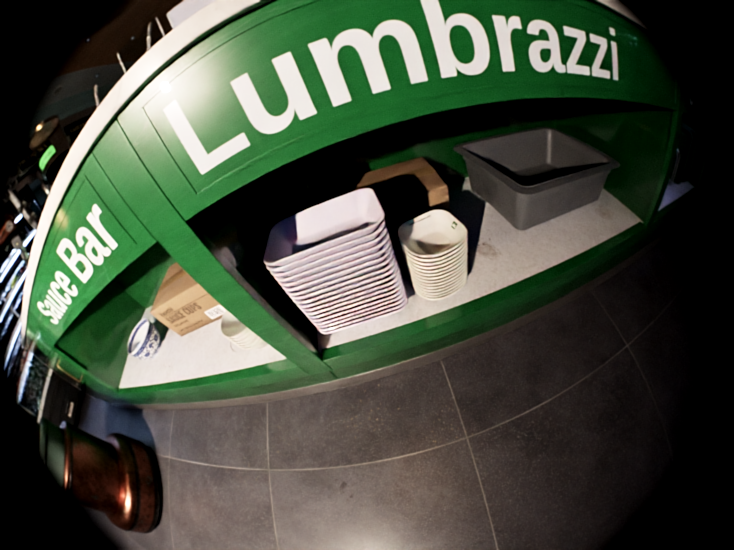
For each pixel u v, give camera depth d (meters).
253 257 0.388
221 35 0.112
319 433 0.619
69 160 0.109
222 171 0.204
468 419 0.531
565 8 0.089
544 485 0.332
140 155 0.161
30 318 0.224
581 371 0.477
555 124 0.652
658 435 0.213
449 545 0.310
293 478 0.532
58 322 0.274
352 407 0.651
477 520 0.338
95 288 0.252
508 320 0.589
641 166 0.349
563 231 0.516
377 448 0.550
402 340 0.495
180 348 0.675
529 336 0.613
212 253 0.271
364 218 0.413
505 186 0.519
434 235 0.460
